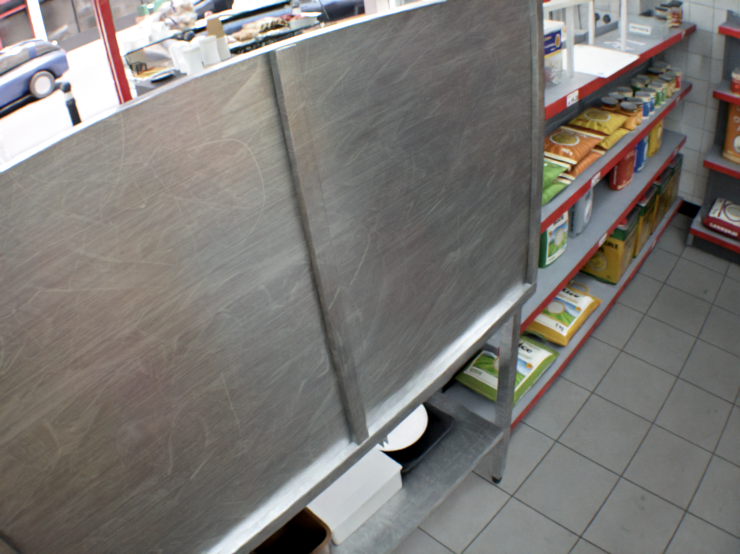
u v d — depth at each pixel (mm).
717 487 1599
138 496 648
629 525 1579
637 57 1696
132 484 635
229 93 554
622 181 2247
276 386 777
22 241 439
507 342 1396
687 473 1683
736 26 2051
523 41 926
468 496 1800
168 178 539
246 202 627
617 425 1931
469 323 1143
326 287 758
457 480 1485
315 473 931
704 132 2669
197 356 652
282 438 829
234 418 736
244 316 687
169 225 561
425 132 817
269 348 740
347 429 953
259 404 764
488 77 885
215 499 763
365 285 844
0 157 529
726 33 2004
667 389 2019
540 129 1051
